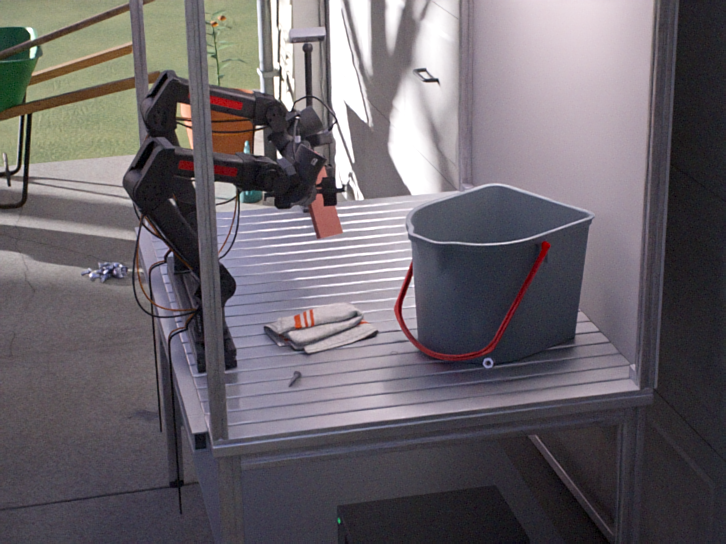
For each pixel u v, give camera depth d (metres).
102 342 5.124
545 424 3.010
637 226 3.015
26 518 4.083
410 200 4.073
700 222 3.183
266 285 3.542
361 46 5.821
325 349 3.202
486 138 3.943
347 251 3.734
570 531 3.974
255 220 3.951
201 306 3.156
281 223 3.927
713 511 3.277
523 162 3.668
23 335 5.189
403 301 3.441
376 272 3.605
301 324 3.247
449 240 3.306
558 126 3.403
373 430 2.909
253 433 2.870
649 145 2.846
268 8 6.610
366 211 3.999
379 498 3.681
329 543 3.498
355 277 3.578
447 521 3.332
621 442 3.083
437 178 5.031
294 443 2.882
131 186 2.989
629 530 3.144
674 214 3.293
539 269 3.095
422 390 3.024
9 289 5.570
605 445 3.841
